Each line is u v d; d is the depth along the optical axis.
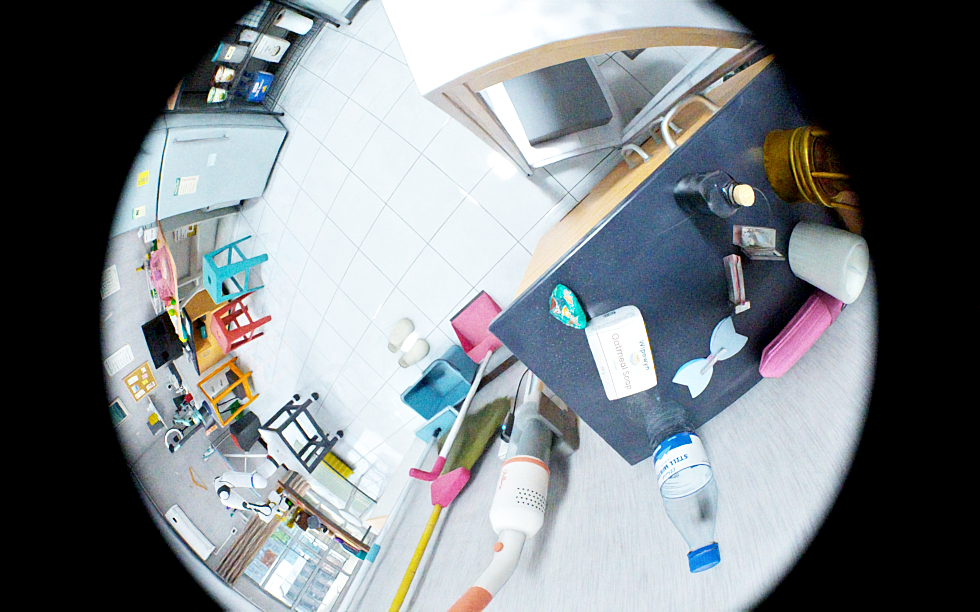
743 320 0.235
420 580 0.480
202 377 1.881
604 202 0.417
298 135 1.116
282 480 2.874
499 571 0.256
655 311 0.263
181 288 1.319
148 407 1.328
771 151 0.140
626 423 0.330
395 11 0.150
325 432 2.230
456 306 1.333
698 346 0.264
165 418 1.724
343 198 1.229
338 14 0.640
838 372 0.138
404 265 1.308
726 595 0.103
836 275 0.107
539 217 1.076
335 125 1.063
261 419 2.755
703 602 0.118
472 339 1.384
